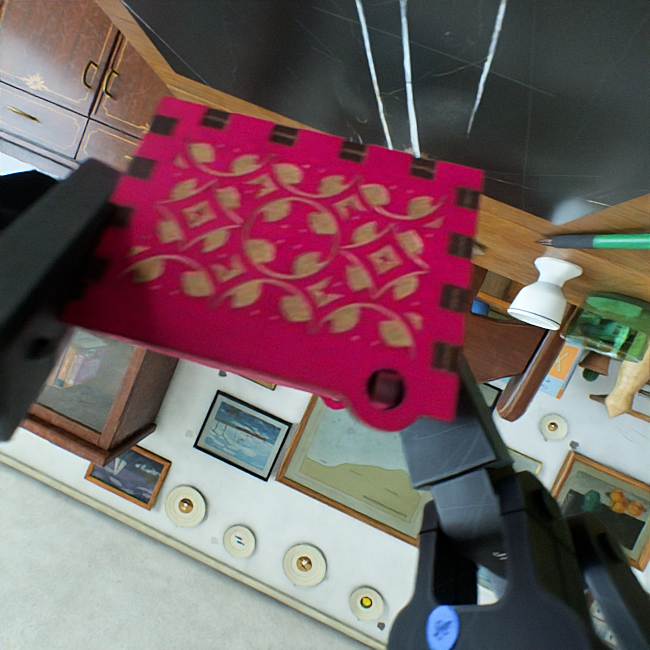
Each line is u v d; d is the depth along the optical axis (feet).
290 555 5.182
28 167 4.780
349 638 5.152
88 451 4.134
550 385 4.127
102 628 4.014
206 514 5.320
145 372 4.305
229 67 0.719
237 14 0.548
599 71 0.387
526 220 0.847
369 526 5.088
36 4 3.770
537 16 0.357
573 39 0.364
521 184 0.687
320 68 0.594
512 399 1.774
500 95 0.483
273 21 0.529
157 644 4.086
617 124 0.447
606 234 0.749
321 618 5.166
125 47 3.699
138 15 0.671
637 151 0.478
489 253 1.238
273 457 5.127
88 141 3.787
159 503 5.385
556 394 4.013
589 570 0.189
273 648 4.577
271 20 0.529
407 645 0.169
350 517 5.109
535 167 0.612
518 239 0.991
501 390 4.767
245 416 5.163
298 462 5.090
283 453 5.160
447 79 0.495
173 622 4.382
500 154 0.618
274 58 0.622
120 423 4.255
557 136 0.514
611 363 4.671
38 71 3.804
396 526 4.985
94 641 3.868
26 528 4.750
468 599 0.191
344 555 5.144
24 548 4.495
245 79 0.740
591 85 0.408
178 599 4.677
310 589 5.219
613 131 0.461
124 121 3.737
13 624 3.722
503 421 4.839
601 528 0.209
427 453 0.235
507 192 0.742
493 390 4.813
